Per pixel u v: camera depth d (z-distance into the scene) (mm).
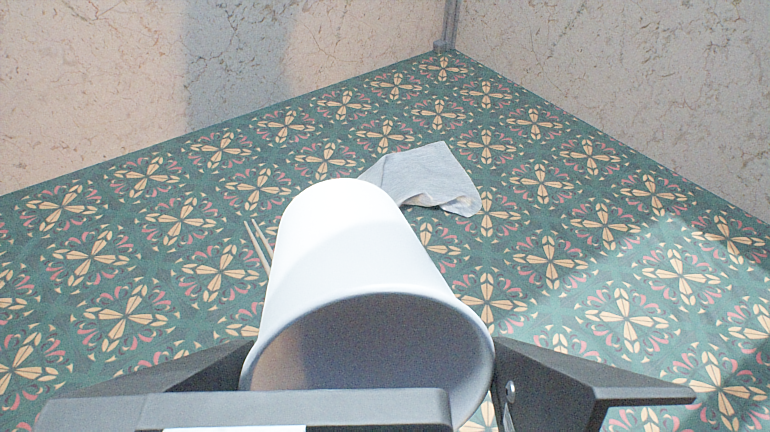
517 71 981
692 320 631
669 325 624
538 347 173
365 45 965
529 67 957
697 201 780
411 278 174
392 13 963
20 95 682
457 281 658
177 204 733
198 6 754
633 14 782
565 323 620
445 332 216
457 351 207
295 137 851
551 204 763
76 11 670
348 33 929
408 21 995
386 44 993
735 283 673
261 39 837
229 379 164
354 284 167
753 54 687
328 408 99
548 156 842
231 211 728
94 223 702
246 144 833
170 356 571
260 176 781
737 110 726
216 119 864
